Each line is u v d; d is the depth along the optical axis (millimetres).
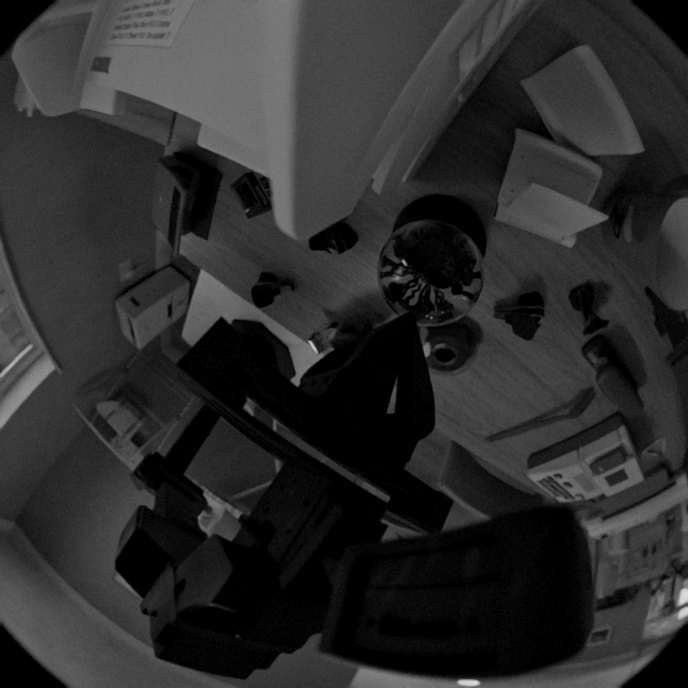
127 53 56
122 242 1093
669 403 215
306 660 1041
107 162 696
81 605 547
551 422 321
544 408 331
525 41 99
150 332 1457
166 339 2123
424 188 239
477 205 228
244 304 591
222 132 82
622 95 80
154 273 1516
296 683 841
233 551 72
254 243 355
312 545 59
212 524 1271
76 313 1004
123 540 96
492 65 131
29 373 842
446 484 431
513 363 313
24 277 575
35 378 858
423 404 124
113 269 1136
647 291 173
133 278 1343
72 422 1268
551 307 252
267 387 95
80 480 1195
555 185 166
